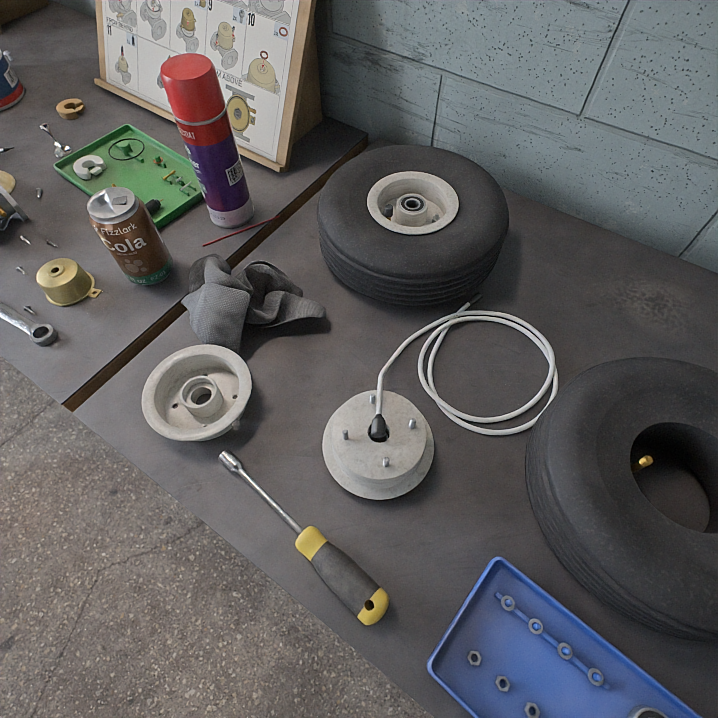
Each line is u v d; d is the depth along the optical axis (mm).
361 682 1123
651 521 397
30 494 1371
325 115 841
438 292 573
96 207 539
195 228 693
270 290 605
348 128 819
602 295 617
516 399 539
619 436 437
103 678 1136
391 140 794
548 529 434
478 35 595
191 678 1133
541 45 562
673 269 638
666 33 489
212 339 547
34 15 1046
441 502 478
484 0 563
